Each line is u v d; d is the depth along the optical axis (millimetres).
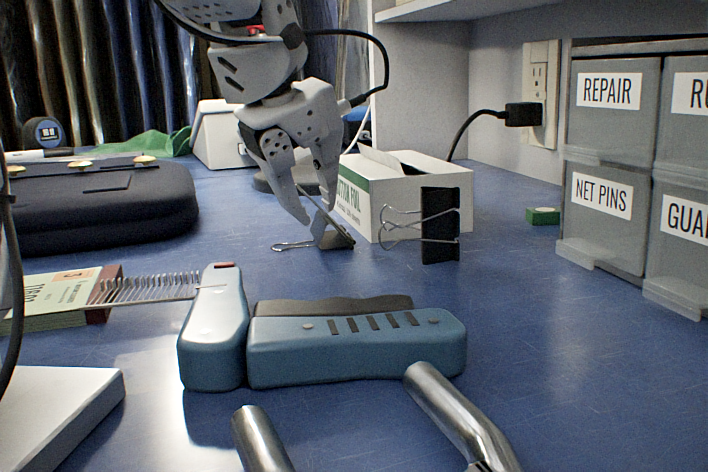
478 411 203
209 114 838
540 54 661
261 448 188
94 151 1130
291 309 298
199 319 279
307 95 411
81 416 228
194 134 950
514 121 665
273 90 394
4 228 223
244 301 302
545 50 651
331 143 439
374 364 262
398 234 479
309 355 257
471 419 198
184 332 266
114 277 387
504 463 175
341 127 433
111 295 367
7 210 229
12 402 234
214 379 256
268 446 189
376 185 464
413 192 473
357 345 259
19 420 221
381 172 492
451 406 207
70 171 628
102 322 342
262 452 186
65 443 218
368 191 466
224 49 396
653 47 326
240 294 310
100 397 241
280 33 368
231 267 359
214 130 846
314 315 291
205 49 3699
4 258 216
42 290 371
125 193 496
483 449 183
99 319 341
